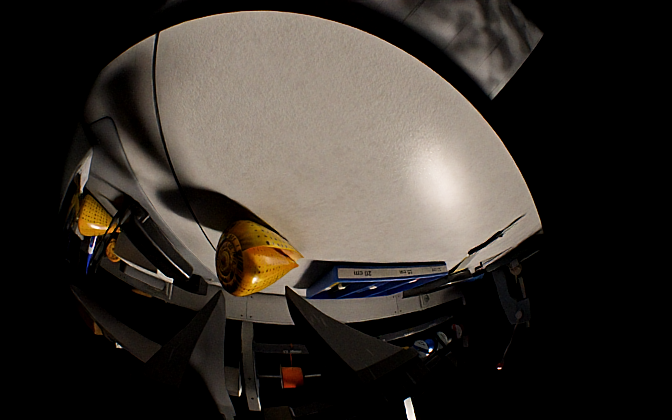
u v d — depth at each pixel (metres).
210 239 0.152
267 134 0.067
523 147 0.894
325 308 0.533
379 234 0.159
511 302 0.372
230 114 0.055
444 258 0.269
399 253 0.212
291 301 0.087
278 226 0.136
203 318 0.054
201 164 0.074
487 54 0.052
